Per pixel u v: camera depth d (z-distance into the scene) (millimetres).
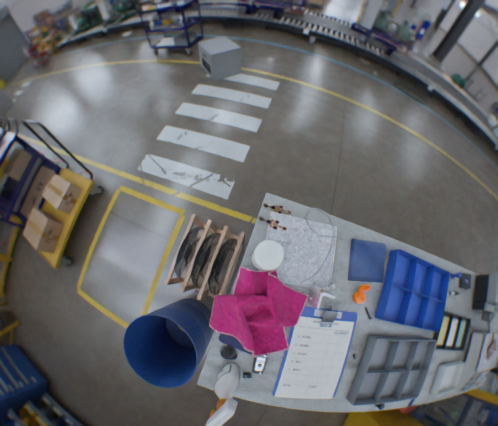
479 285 499
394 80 2468
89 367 1043
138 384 1058
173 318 798
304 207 637
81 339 1128
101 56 2605
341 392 432
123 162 1700
